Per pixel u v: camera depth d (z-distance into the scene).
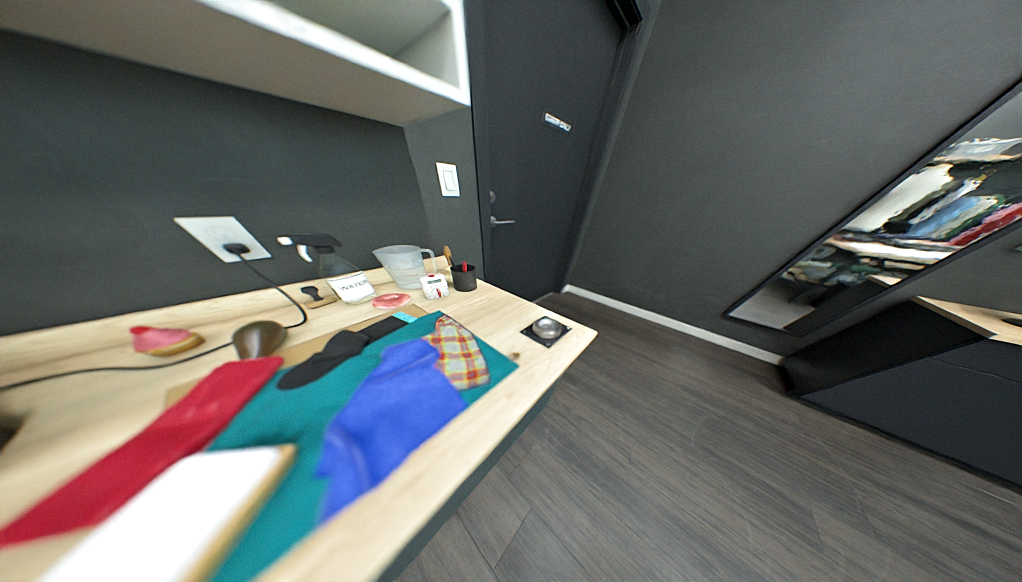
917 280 0.854
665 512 0.664
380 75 0.275
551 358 0.399
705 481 0.744
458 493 0.430
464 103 0.349
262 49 0.234
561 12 0.691
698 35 0.884
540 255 1.512
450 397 0.303
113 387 0.299
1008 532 0.665
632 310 1.796
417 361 0.340
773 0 0.747
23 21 0.211
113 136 0.291
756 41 0.808
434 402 0.300
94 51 0.258
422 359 0.342
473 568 0.546
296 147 0.410
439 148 0.594
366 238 0.586
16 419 0.255
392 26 0.315
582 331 0.485
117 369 0.322
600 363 1.246
